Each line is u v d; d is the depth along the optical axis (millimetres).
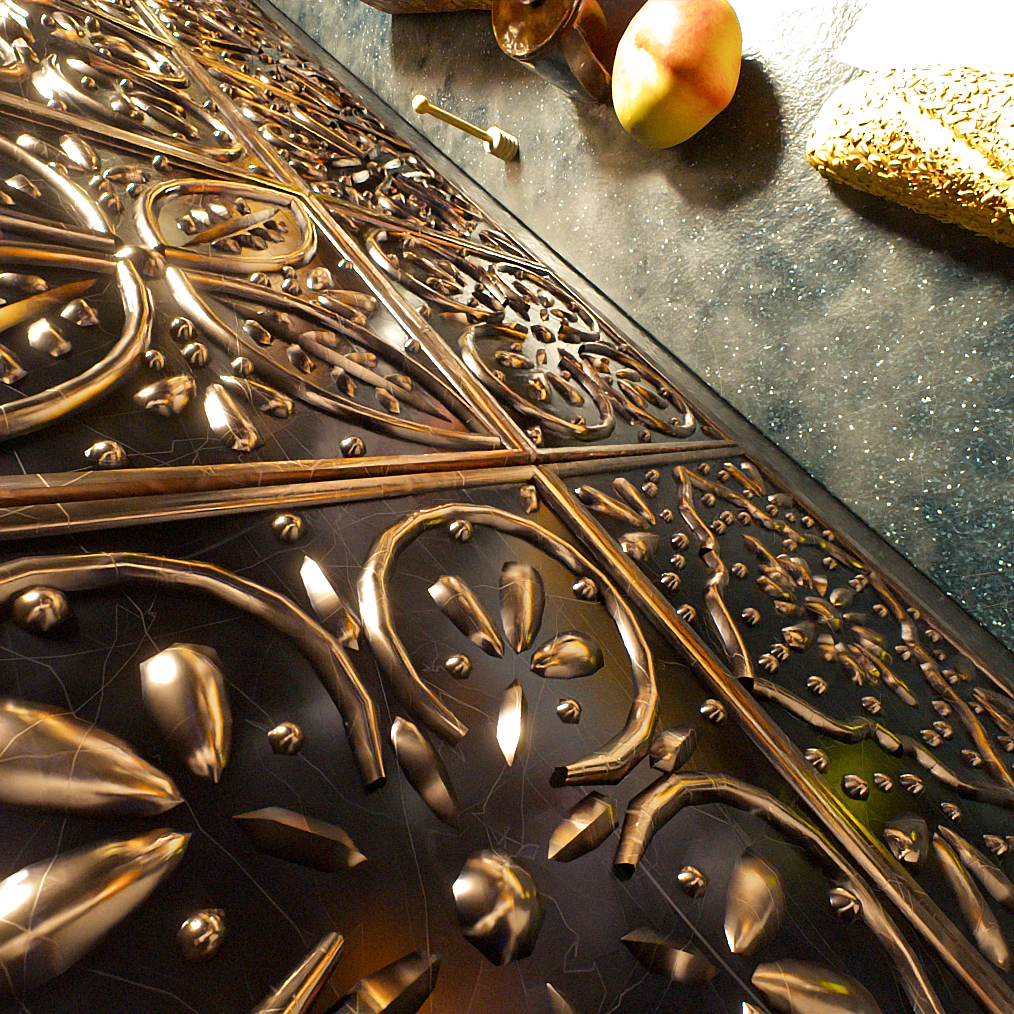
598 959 101
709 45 337
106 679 96
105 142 236
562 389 286
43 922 70
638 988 101
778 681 196
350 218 309
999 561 321
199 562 116
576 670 149
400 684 120
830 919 132
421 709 118
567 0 370
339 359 199
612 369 356
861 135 300
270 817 90
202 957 76
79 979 70
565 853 111
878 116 290
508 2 399
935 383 331
